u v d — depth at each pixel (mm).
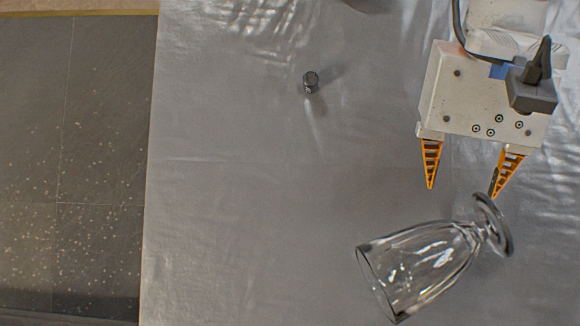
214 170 742
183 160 744
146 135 1562
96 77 1587
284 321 715
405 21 762
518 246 721
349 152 741
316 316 715
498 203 728
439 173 735
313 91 743
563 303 710
